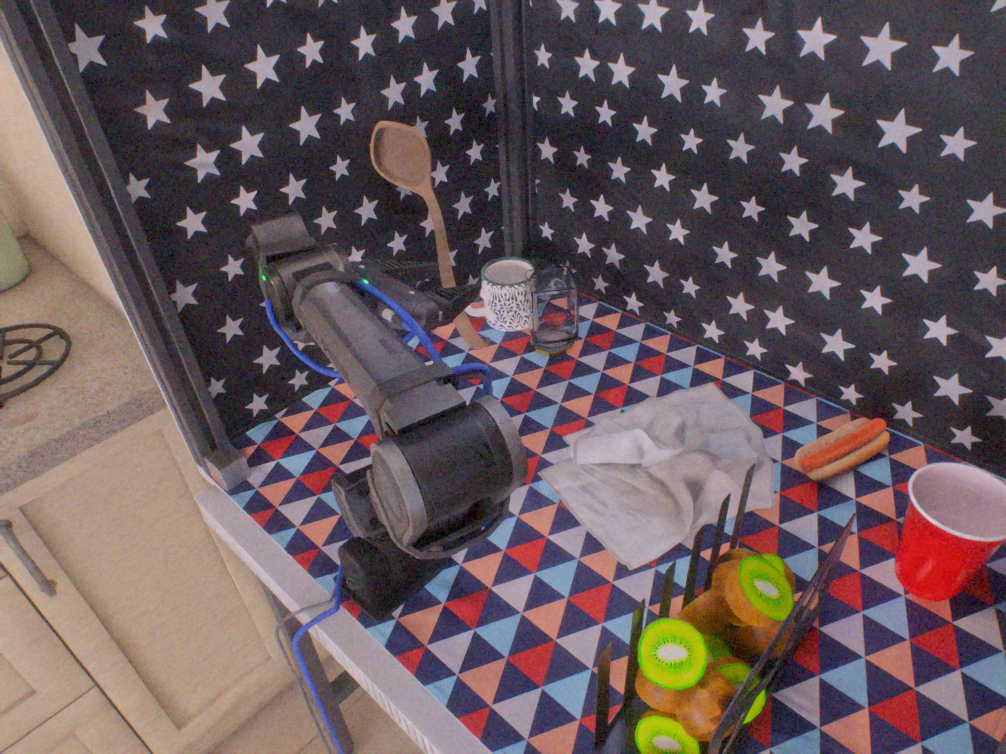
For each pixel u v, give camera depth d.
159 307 0.799
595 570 0.796
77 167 0.682
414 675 0.716
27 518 0.970
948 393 0.854
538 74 1.049
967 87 0.692
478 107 1.061
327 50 0.856
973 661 0.691
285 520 0.878
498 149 1.127
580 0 0.940
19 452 0.886
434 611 0.769
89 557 1.062
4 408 0.953
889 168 0.777
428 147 0.935
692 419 0.963
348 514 0.691
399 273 0.859
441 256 0.904
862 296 0.869
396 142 0.942
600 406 0.998
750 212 0.919
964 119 0.706
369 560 0.739
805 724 0.656
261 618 1.367
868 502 0.843
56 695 1.112
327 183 0.931
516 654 0.726
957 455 0.884
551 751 0.652
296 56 0.832
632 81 0.945
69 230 1.082
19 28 0.608
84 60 0.685
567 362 1.076
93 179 0.697
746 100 0.850
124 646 1.175
